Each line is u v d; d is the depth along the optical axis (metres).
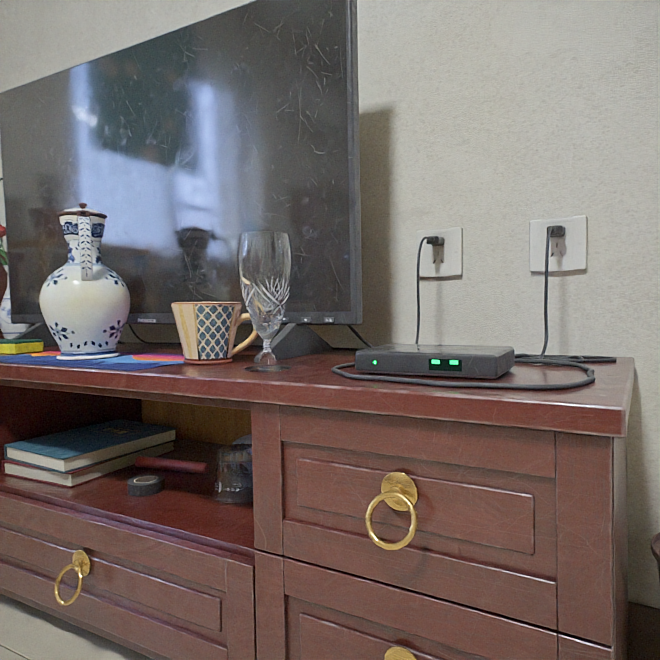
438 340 1.002
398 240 1.032
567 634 0.510
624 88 0.835
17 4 1.582
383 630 0.610
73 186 1.204
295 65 0.900
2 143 1.327
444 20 0.967
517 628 0.528
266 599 0.683
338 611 0.638
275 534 0.671
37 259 1.284
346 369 0.746
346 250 0.870
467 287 0.970
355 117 0.860
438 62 0.976
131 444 1.091
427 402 0.549
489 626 0.542
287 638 0.677
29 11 1.557
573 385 0.556
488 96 0.935
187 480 1.001
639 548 0.858
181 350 1.115
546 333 0.796
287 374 0.706
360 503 0.611
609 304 0.859
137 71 1.084
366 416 0.598
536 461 0.511
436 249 0.986
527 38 0.900
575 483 0.495
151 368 0.806
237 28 0.955
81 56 1.459
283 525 0.664
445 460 0.555
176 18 1.283
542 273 0.906
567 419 0.484
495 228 0.940
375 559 0.602
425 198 1.000
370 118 1.048
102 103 1.141
